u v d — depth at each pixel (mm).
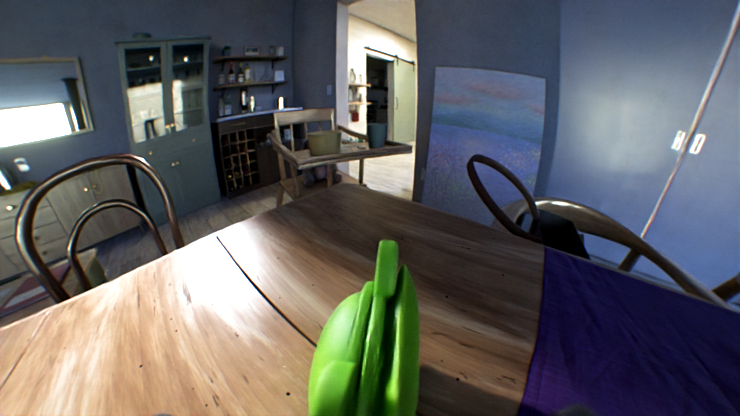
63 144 877
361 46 3654
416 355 71
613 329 98
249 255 236
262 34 2229
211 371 102
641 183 800
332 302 181
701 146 468
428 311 168
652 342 74
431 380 110
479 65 1399
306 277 209
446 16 1356
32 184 656
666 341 69
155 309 137
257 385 102
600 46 724
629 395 54
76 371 61
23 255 141
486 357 119
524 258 218
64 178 202
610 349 85
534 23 936
